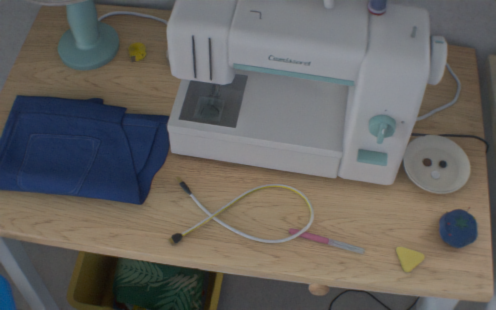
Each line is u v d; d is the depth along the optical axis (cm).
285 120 110.2
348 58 92.9
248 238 107.7
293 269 104.6
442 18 130.4
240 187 113.1
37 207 110.1
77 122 117.9
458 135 118.7
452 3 126.7
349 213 110.5
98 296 176.4
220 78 101.2
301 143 107.6
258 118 110.3
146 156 115.4
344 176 112.1
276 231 108.5
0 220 108.5
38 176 110.0
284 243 107.2
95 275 172.0
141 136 117.6
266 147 109.4
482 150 118.3
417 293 103.8
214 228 108.6
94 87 125.2
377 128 98.2
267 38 93.5
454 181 113.8
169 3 138.3
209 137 109.9
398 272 104.4
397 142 102.2
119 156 114.5
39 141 115.7
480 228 109.1
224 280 184.3
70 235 107.3
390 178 110.3
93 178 110.3
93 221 108.9
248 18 95.3
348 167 109.8
